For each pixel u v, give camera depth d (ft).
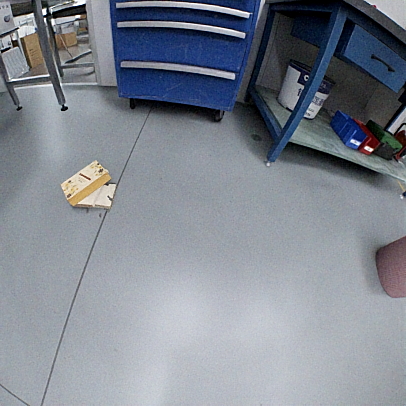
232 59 2.158
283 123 2.354
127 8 1.876
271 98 3.019
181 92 2.815
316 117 2.701
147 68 2.603
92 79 5.043
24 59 6.771
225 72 2.299
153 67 2.471
